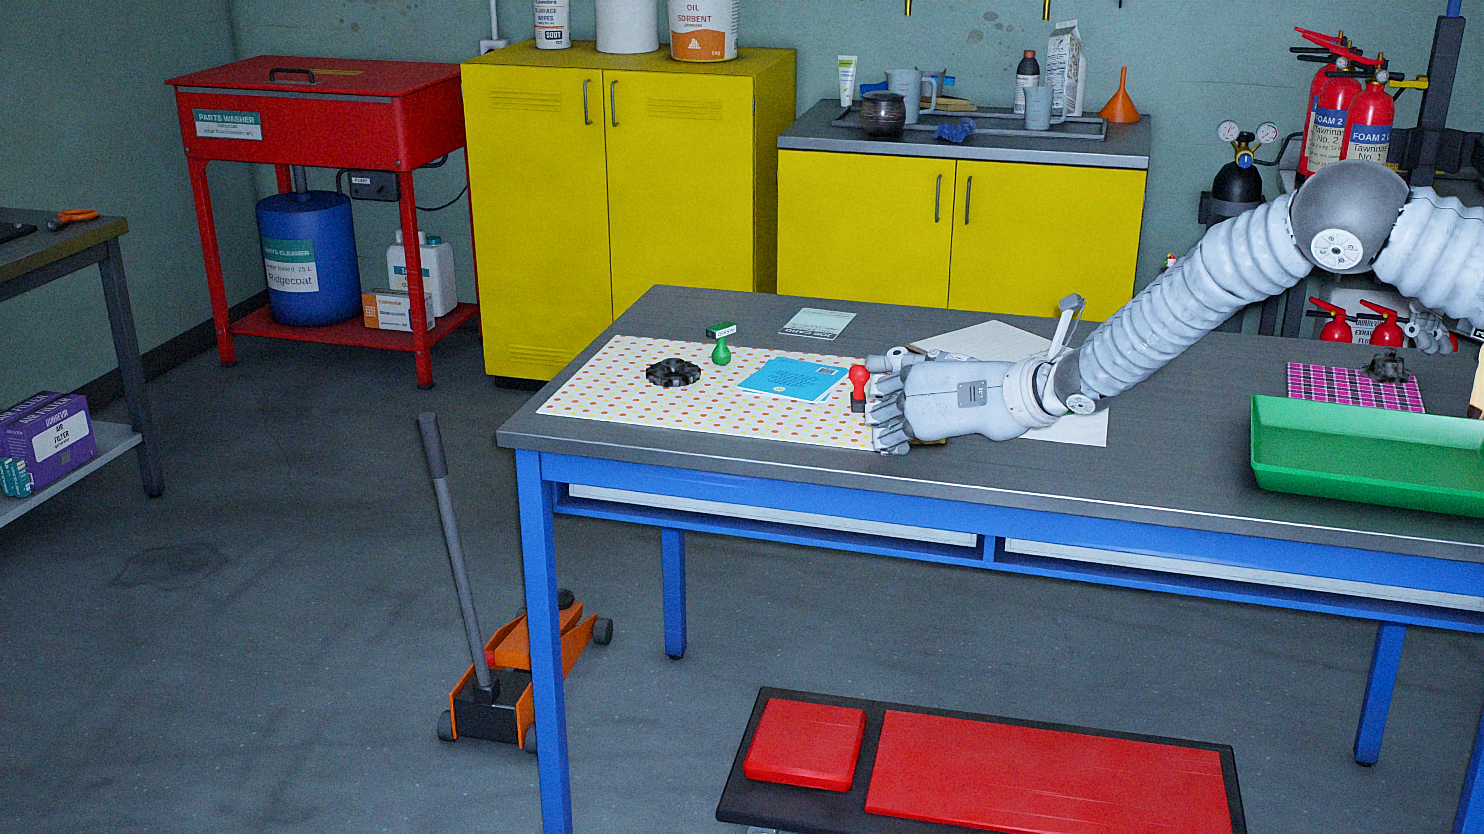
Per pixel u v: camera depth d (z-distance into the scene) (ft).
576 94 13.057
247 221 16.322
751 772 8.219
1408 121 12.775
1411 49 12.539
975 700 9.486
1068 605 10.630
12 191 12.800
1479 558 5.785
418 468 12.908
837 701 9.009
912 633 10.269
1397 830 8.257
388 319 15.088
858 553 11.391
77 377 13.868
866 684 9.665
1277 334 13.847
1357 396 7.218
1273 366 7.645
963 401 5.762
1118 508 6.134
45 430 11.052
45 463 11.090
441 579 11.017
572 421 6.968
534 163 13.449
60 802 8.522
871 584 10.929
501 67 13.156
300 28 15.449
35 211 11.636
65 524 11.895
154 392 14.643
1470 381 7.434
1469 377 7.488
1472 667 9.840
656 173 13.147
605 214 13.455
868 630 10.309
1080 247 12.167
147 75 14.398
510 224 13.775
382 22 15.155
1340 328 12.064
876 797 8.048
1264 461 6.484
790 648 10.087
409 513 12.069
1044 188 12.053
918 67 13.785
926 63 13.749
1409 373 7.439
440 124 14.263
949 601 10.688
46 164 13.171
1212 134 13.281
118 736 9.136
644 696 9.539
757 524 6.989
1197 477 6.358
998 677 9.740
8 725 9.250
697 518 7.051
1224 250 4.572
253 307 16.610
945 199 12.326
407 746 9.029
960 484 6.301
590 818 8.373
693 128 12.876
